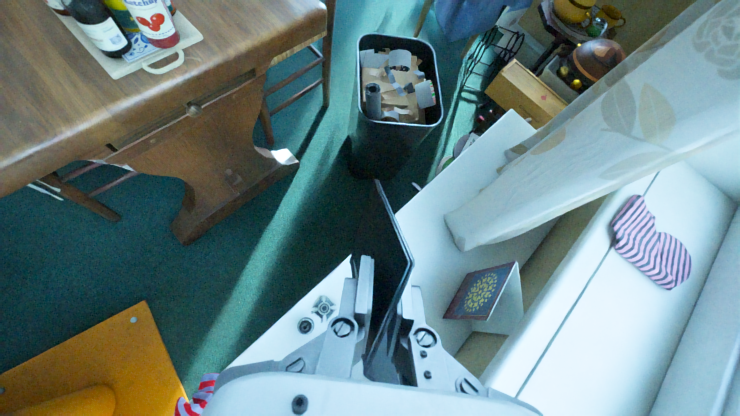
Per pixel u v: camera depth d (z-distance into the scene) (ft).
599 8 4.238
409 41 3.488
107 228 3.701
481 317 1.356
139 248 3.684
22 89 1.611
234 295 3.684
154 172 2.477
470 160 2.183
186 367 3.344
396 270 0.412
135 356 3.266
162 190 3.977
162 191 3.973
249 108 2.720
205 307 3.583
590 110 0.926
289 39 2.207
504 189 1.333
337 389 0.259
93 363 3.182
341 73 5.202
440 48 5.849
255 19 2.065
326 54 3.834
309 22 2.222
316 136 4.674
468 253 1.922
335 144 4.682
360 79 3.393
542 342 1.178
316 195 4.329
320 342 0.369
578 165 0.980
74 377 3.115
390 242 0.457
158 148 2.315
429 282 1.810
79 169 2.869
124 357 3.246
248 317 3.625
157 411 3.134
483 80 5.744
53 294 3.368
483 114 5.438
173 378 3.256
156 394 3.182
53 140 1.571
